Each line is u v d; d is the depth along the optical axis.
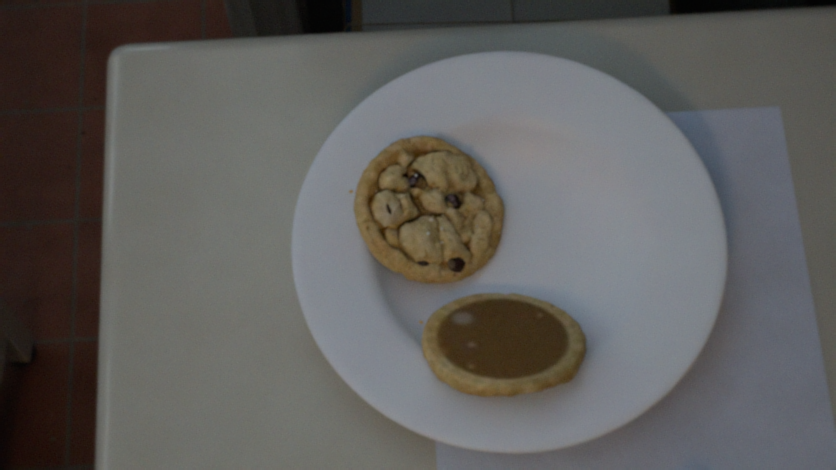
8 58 1.816
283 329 0.782
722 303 0.785
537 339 0.737
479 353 0.727
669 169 0.777
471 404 0.730
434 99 0.795
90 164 1.759
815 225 0.803
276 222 0.806
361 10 1.564
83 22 1.835
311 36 0.854
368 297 0.754
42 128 1.778
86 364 1.663
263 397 0.768
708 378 0.769
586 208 0.795
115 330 0.783
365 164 0.781
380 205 0.758
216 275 0.794
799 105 0.832
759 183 0.812
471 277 0.783
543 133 0.796
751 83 0.837
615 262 0.780
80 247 1.718
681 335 0.741
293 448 0.757
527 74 0.799
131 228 0.805
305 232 0.763
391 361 0.739
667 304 0.750
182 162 0.820
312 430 0.761
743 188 0.810
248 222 0.806
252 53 0.847
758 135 0.823
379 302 0.755
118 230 0.805
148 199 0.812
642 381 0.732
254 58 0.846
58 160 1.762
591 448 0.755
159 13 1.839
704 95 0.834
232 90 0.838
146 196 0.813
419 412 0.726
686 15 0.859
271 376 0.772
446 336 0.739
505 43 0.848
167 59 0.846
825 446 0.754
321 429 0.761
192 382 0.771
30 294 1.696
